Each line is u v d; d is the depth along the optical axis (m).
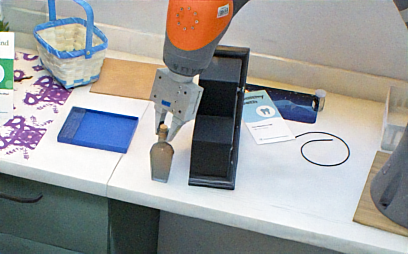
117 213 2.110
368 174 1.981
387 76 2.162
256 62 2.235
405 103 2.177
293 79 2.233
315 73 2.202
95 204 2.012
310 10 2.112
